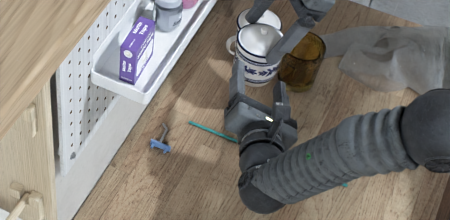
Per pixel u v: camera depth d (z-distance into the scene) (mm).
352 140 976
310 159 1043
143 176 1441
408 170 1448
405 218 1382
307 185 1066
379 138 951
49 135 825
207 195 1414
